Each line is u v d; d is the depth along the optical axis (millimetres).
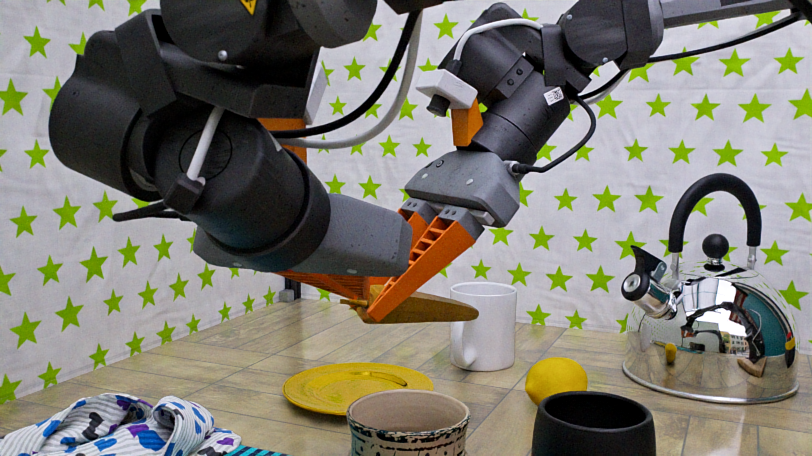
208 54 326
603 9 611
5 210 798
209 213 345
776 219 1005
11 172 802
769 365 826
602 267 1103
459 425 471
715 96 1016
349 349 1015
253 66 349
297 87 361
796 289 1006
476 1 1127
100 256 920
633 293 847
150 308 1004
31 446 651
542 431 536
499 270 1164
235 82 337
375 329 1115
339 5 315
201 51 328
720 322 828
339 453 695
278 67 361
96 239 913
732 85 1006
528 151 620
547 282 1137
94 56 366
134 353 983
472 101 605
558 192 1114
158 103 350
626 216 1080
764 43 986
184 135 358
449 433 464
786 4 618
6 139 794
